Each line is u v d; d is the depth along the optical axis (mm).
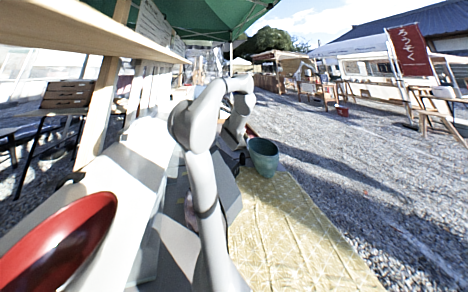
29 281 116
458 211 864
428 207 884
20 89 3097
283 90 4869
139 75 405
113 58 338
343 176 1130
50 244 133
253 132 838
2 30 102
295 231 333
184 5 1488
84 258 132
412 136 1887
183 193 428
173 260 279
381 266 615
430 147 1596
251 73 9354
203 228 167
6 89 2877
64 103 1136
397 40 2340
